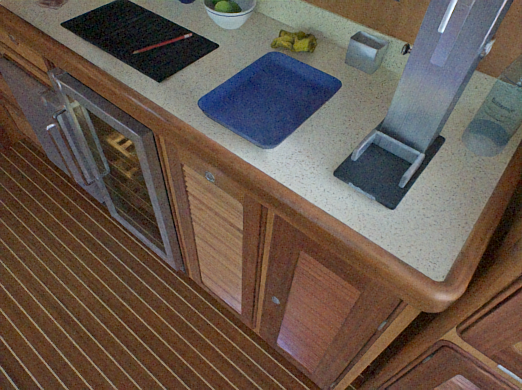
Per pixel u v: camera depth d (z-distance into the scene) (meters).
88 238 1.701
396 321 0.745
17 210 1.777
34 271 1.591
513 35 0.784
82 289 1.552
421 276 0.606
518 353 0.671
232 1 1.071
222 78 0.941
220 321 1.496
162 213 1.149
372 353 0.894
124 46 0.994
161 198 1.103
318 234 0.688
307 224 0.692
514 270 0.581
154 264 1.636
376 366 1.256
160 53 0.977
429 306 0.614
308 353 1.160
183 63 0.958
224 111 0.859
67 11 1.111
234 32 1.079
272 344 1.320
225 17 1.027
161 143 0.948
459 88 0.651
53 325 1.457
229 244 1.037
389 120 0.769
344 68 0.992
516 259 0.571
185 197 1.029
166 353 1.412
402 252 0.653
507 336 0.663
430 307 0.615
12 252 1.641
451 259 0.649
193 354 1.414
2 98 1.727
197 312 1.514
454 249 0.662
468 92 0.902
